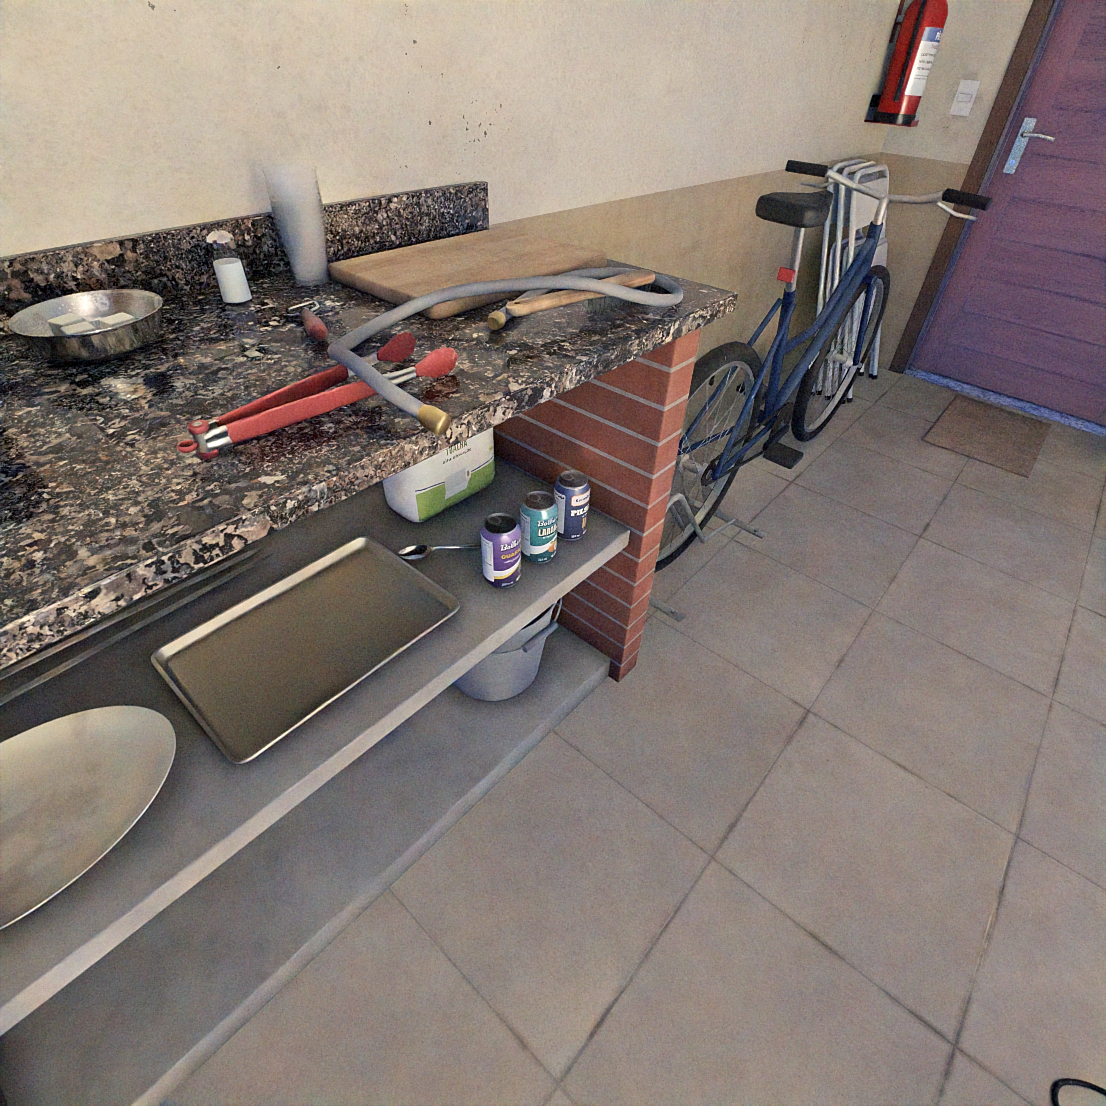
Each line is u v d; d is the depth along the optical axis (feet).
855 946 3.323
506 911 3.420
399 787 3.740
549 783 4.037
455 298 2.415
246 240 2.734
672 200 5.183
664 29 4.174
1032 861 3.703
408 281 2.624
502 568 3.185
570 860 3.653
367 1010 3.031
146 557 1.300
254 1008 2.950
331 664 2.871
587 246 4.628
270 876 3.304
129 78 2.206
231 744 2.523
